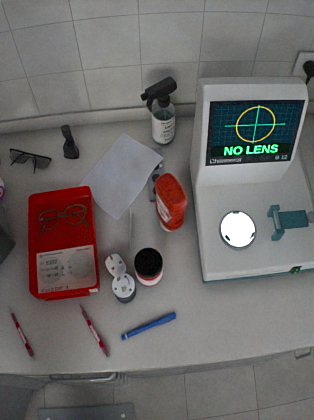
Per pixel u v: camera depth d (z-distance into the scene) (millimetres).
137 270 836
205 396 1606
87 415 1554
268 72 974
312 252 858
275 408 1574
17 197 996
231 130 753
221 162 813
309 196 919
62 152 1055
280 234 836
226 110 717
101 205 986
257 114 728
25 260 924
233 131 755
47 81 936
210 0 768
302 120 749
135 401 1596
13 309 873
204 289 899
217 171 853
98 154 1051
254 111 723
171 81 893
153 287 901
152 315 873
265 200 913
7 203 989
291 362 1661
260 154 805
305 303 882
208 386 1624
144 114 1080
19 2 716
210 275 840
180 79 981
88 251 928
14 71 888
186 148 1060
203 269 859
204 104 710
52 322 863
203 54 909
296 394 1597
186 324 865
